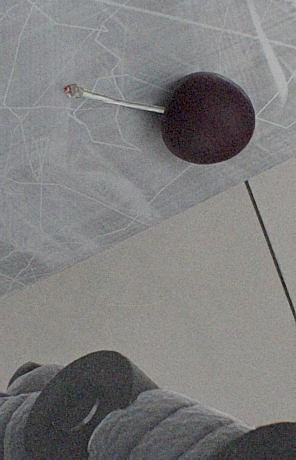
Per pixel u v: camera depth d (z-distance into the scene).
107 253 1.260
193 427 0.123
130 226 0.274
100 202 0.270
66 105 0.258
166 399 0.131
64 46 0.253
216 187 0.278
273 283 1.345
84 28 0.253
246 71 0.269
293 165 1.296
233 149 0.249
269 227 1.315
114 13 0.254
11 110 0.254
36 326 1.264
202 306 1.325
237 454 0.112
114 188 0.269
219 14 0.262
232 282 1.326
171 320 1.318
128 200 0.272
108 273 1.269
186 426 0.123
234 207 1.290
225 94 0.246
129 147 0.267
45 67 0.253
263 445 0.111
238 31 0.265
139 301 1.295
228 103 0.245
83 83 0.257
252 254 1.321
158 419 0.128
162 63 0.262
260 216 1.310
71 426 0.136
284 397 1.414
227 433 0.119
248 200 1.293
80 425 0.135
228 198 1.284
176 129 0.246
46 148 0.260
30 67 0.252
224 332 1.348
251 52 0.268
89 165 0.265
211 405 1.382
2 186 0.260
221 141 0.246
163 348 1.329
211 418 0.124
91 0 0.251
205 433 0.121
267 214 1.308
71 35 0.252
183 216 1.274
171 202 0.276
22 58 0.250
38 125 0.258
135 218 0.274
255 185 1.289
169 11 0.258
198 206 1.275
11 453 0.144
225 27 0.263
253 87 0.271
